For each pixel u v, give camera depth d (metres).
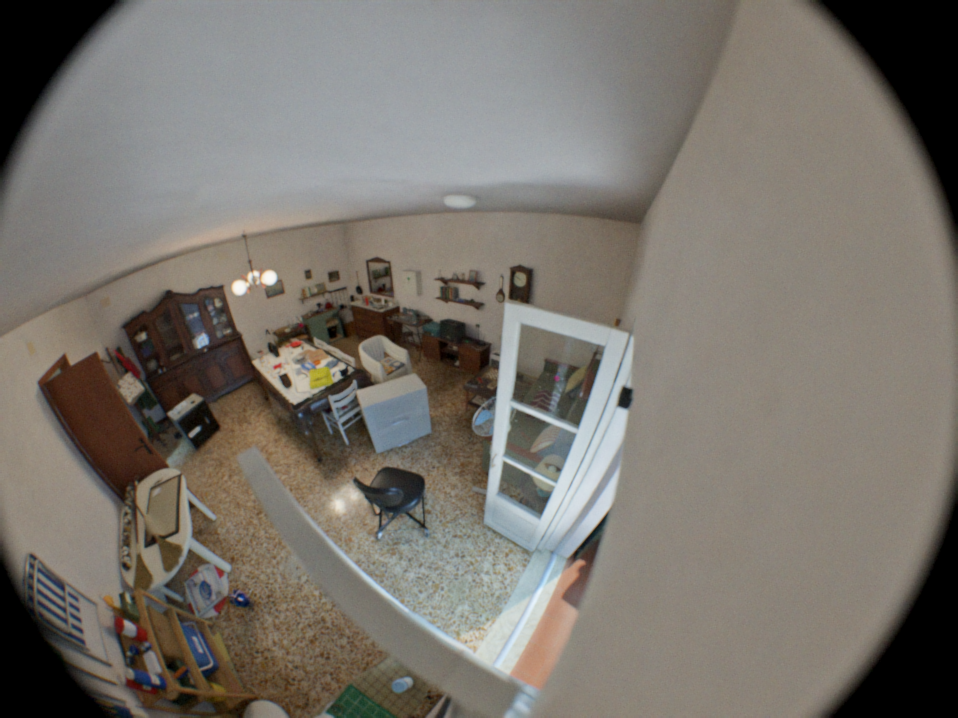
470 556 1.939
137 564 0.668
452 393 4.061
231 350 3.640
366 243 5.023
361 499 2.391
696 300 0.205
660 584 0.093
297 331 5.124
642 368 0.444
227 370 3.645
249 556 1.621
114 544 0.651
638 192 0.824
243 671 0.712
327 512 2.210
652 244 0.747
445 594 1.641
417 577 1.756
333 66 0.162
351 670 1.017
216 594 1.175
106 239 0.324
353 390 3.004
